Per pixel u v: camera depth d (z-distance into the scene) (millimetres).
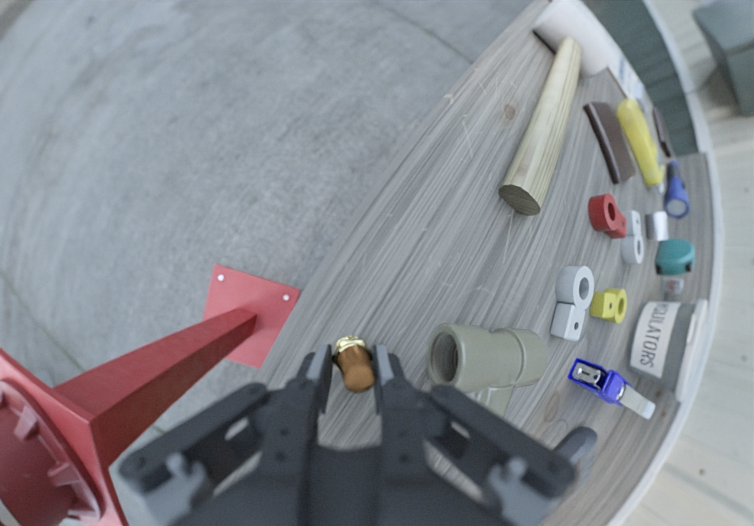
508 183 132
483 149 143
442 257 147
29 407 68
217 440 56
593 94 167
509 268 160
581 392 212
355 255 135
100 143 590
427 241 143
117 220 703
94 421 104
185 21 545
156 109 653
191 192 786
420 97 931
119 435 187
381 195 133
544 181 128
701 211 206
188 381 404
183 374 378
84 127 526
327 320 137
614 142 163
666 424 186
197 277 847
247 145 811
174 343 405
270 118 810
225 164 803
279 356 133
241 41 680
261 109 792
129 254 746
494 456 55
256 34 688
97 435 105
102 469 103
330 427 146
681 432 171
